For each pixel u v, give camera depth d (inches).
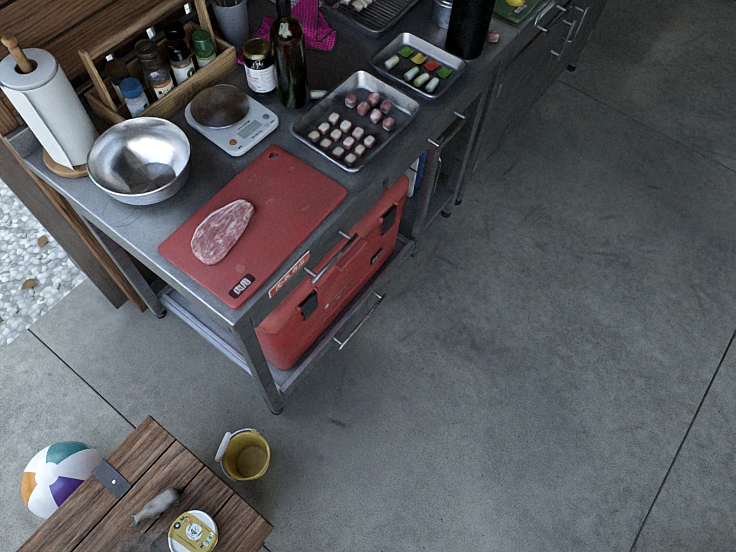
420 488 67.43
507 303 79.90
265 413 71.13
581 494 67.74
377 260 73.01
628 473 69.13
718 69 105.26
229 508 50.43
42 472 58.74
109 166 45.78
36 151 47.94
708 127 97.94
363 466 68.43
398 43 55.50
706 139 96.55
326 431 70.31
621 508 67.13
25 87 39.07
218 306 41.52
